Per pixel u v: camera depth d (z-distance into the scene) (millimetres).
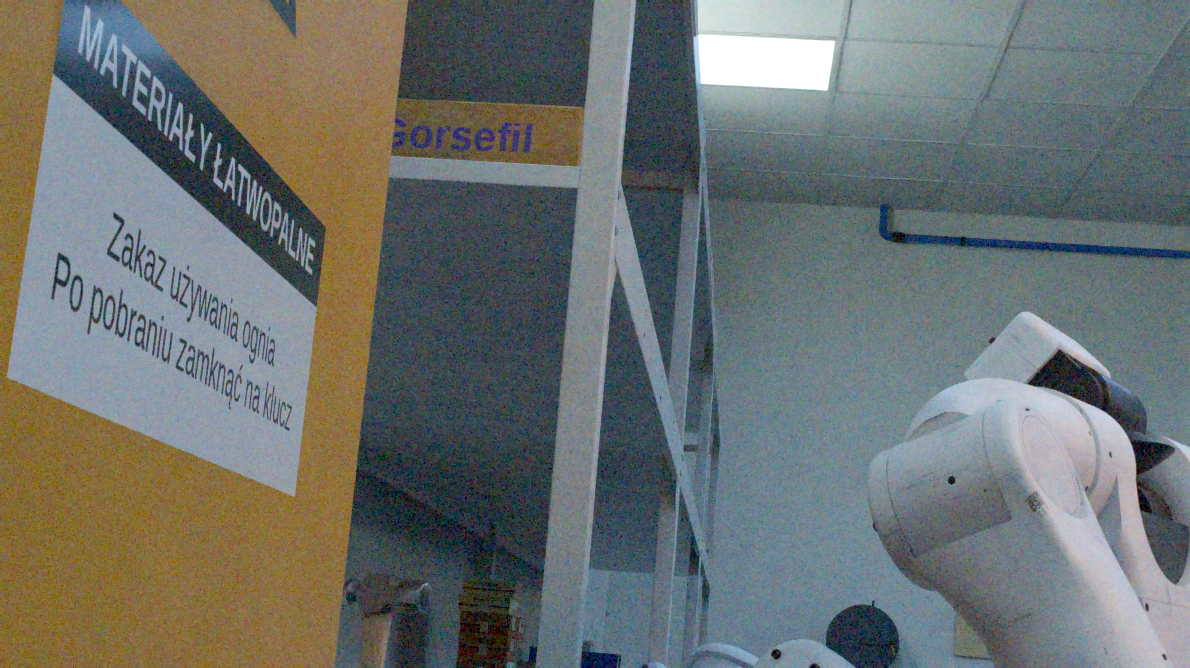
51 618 490
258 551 694
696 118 2659
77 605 509
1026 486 1007
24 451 464
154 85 542
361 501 3204
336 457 815
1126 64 6539
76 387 496
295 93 704
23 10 446
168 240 564
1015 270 8643
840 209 8777
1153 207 8356
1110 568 1015
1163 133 7282
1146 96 6862
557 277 1609
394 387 2365
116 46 509
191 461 604
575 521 1253
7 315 448
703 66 6936
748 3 6262
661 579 2792
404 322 1892
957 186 8279
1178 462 1294
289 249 709
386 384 2344
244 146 639
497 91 2741
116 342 525
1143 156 7601
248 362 662
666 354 4875
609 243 1293
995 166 7920
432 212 1411
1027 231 8678
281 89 684
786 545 8458
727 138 7844
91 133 495
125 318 531
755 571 8444
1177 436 8415
